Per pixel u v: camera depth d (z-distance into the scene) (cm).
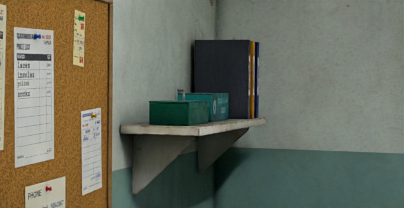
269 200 264.9
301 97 261.2
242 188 267.7
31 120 146.4
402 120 251.3
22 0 142.9
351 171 256.4
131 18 196.8
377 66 253.5
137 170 197.2
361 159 255.4
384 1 252.6
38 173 149.4
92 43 171.5
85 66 168.3
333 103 258.0
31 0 146.0
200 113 198.8
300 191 261.7
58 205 156.9
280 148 263.5
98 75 174.8
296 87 261.6
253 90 243.0
